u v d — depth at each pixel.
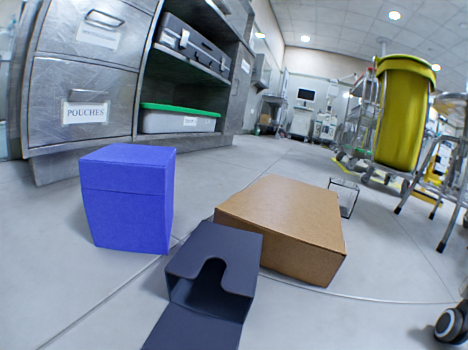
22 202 0.195
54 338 0.053
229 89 1.143
